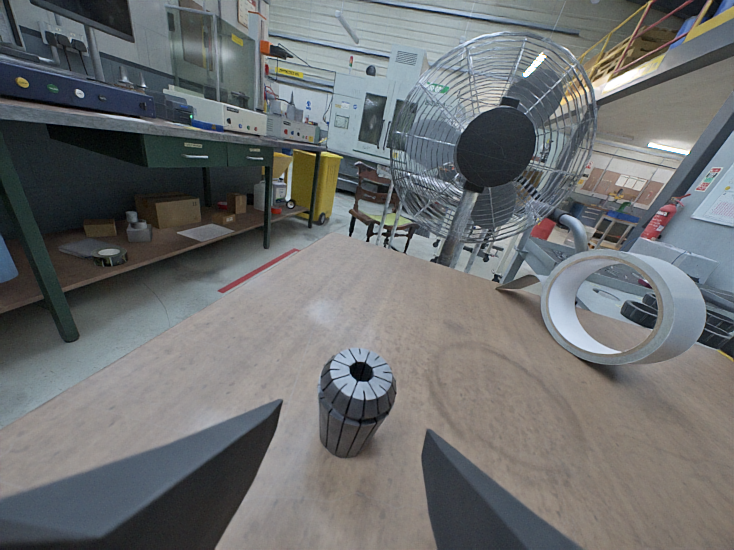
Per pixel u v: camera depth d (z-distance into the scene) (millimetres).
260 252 2184
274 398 125
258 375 135
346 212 4030
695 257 1853
